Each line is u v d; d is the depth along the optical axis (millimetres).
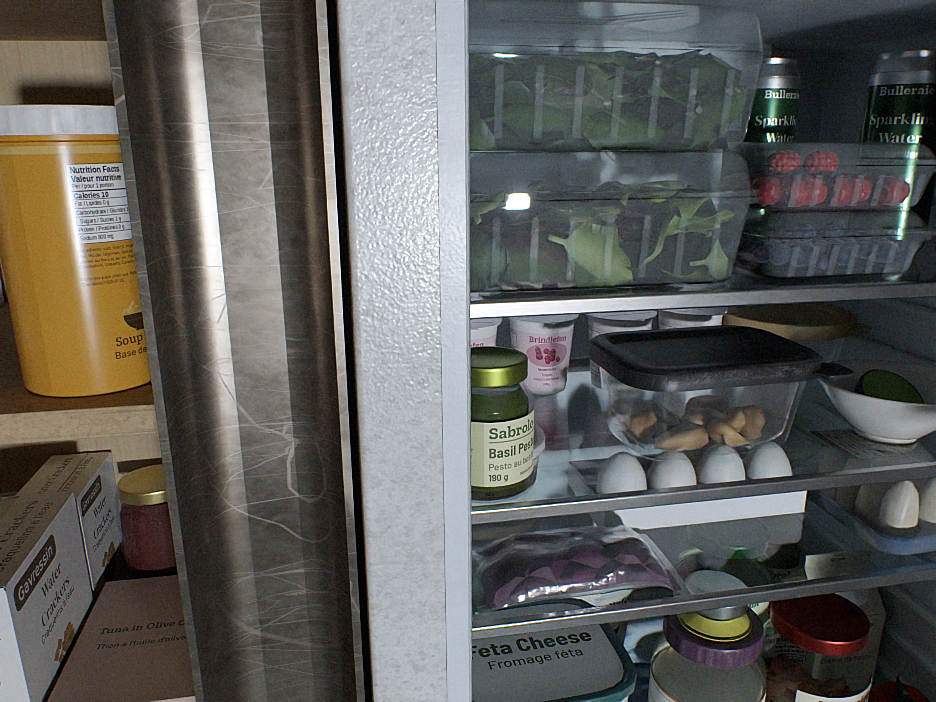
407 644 327
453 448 304
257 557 291
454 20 258
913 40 644
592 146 445
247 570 292
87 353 440
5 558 545
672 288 792
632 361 525
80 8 504
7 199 413
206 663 278
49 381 442
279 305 265
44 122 401
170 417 244
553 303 440
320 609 302
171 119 238
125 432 436
